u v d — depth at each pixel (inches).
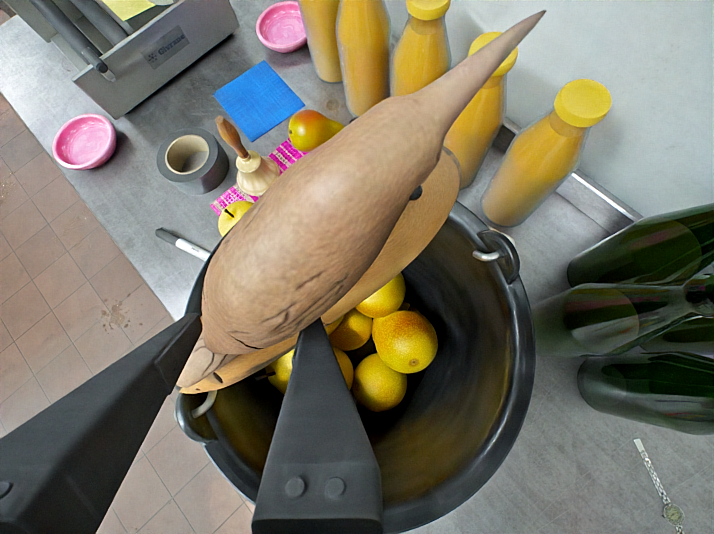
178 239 24.45
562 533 18.58
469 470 10.88
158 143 27.62
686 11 13.10
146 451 54.74
